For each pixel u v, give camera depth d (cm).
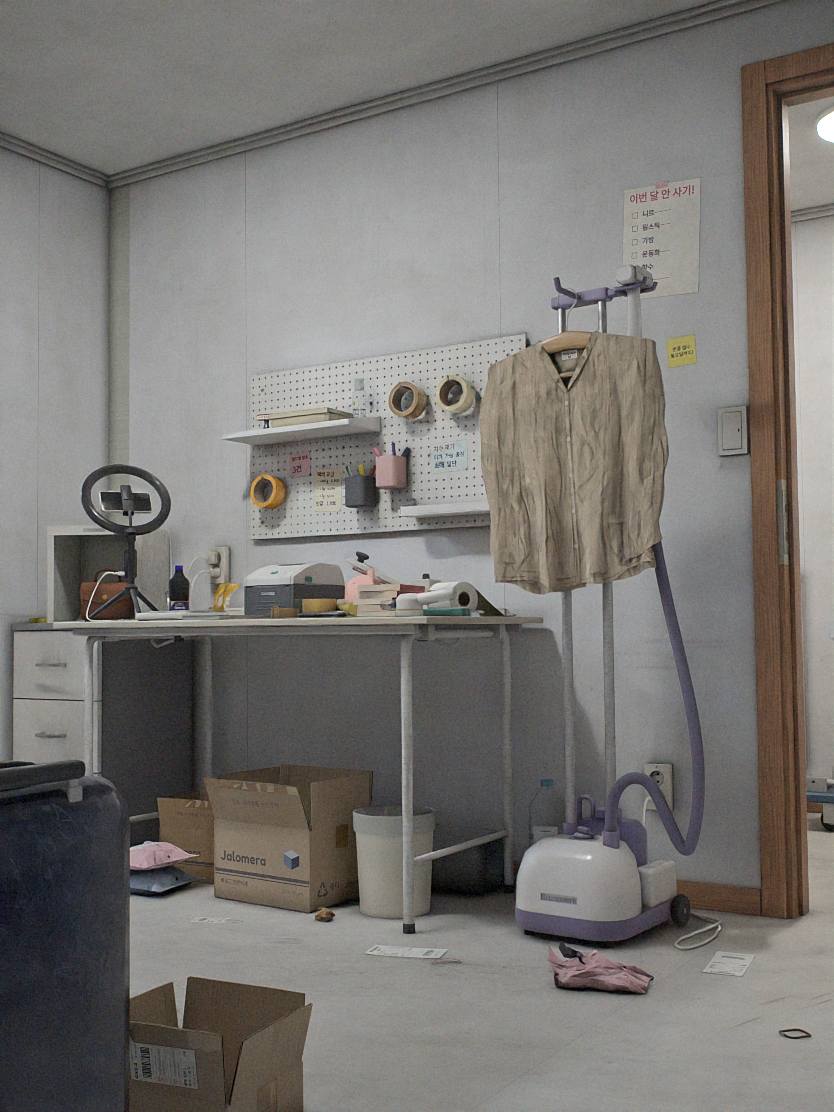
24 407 397.0
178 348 411.6
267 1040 167.9
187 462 407.5
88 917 142.1
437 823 350.9
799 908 300.2
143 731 380.6
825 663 462.4
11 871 133.2
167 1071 165.9
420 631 294.8
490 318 347.8
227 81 355.4
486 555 345.6
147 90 360.7
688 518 314.4
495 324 346.8
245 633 314.4
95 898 143.2
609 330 328.1
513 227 344.9
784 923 292.6
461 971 254.8
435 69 349.1
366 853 304.2
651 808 313.6
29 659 382.0
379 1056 205.0
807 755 464.7
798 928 287.6
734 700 306.3
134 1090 168.7
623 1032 215.7
